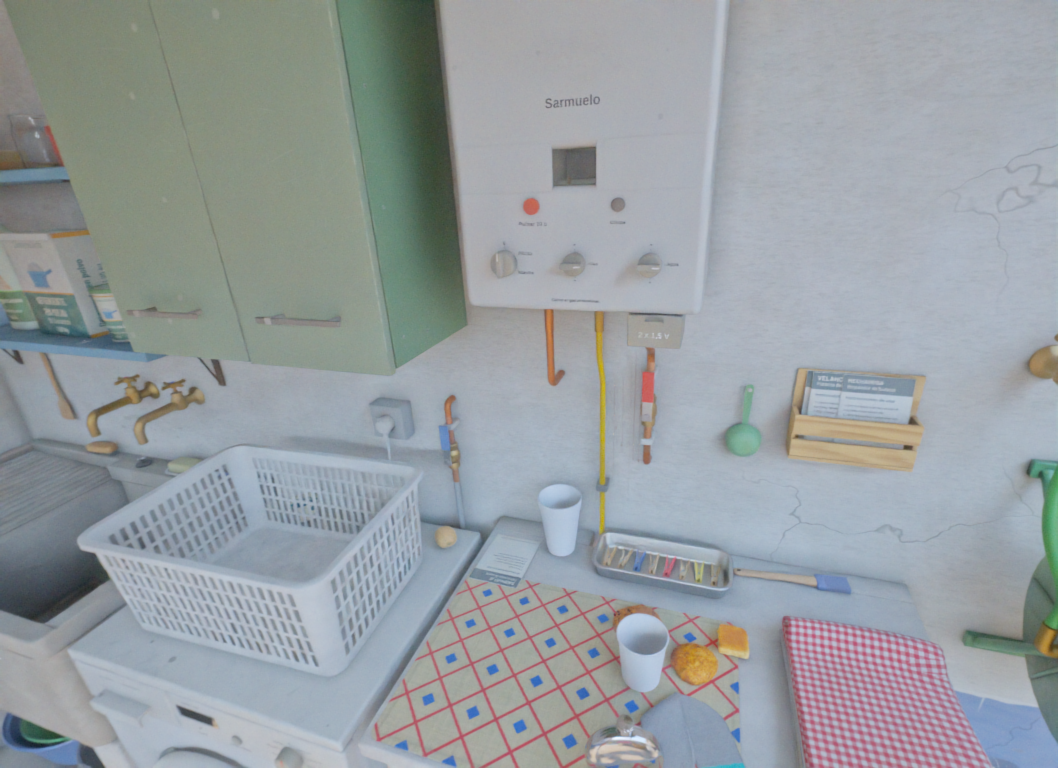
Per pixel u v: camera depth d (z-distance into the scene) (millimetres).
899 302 810
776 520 1020
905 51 694
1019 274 749
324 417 1292
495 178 710
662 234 671
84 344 1153
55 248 1114
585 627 918
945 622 994
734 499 1031
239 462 1175
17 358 1589
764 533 1040
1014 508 876
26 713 1126
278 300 833
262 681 858
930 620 1002
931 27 677
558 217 703
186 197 809
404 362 853
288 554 1145
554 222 708
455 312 1007
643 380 927
